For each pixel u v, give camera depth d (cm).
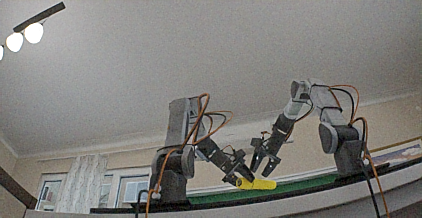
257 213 45.8
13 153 382.8
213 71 274.4
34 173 354.8
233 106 308.5
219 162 104.4
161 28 239.9
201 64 268.5
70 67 269.0
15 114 323.0
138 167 322.6
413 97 276.6
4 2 203.6
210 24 236.9
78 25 233.6
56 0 212.0
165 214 50.1
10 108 314.4
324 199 43.8
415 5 197.0
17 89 289.6
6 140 365.8
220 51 257.4
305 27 234.3
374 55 249.5
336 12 219.6
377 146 251.4
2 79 276.8
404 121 259.0
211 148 105.8
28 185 339.9
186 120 76.3
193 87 289.6
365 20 221.2
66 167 347.5
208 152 105.0
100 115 321.4
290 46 250.4
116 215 52.1
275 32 240.3
